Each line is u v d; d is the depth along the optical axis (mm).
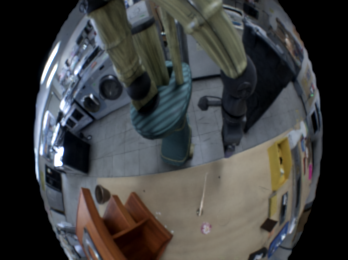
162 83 525
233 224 359
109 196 486
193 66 1444
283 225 202
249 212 355
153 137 448
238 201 391
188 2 57
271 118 1258
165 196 466
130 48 190
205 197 434
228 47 90
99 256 92
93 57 1867
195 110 1551
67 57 1325
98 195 447
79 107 1443
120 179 529
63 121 1394
